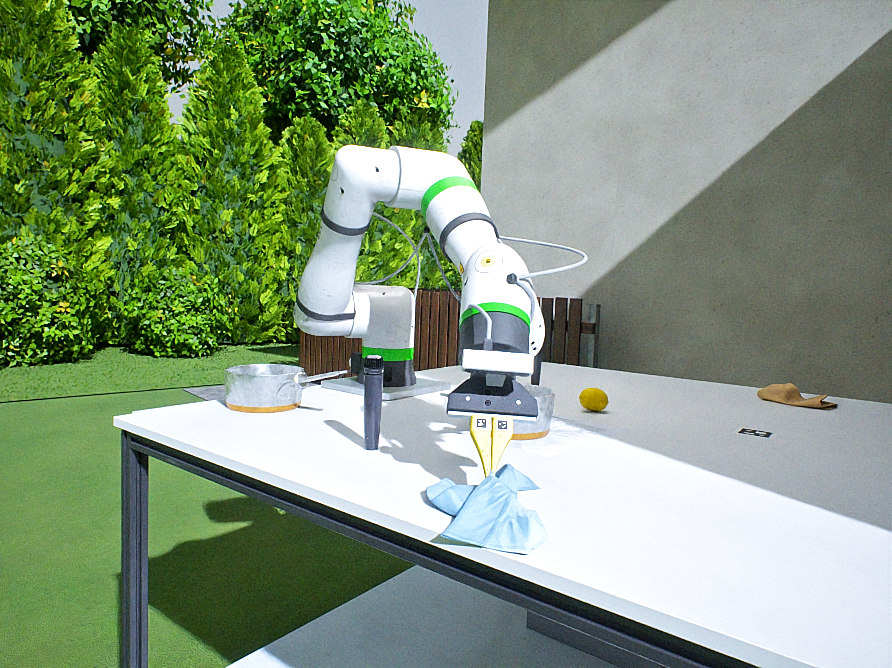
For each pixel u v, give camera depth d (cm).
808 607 54.3
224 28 1309.8
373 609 161.6
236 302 892.1
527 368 75.5
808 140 317.2
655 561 62.4
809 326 318.5
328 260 131.9
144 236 870.0
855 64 300.9
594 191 416.4
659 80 379.1
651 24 382.5
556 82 439.0
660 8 377.7
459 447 103.5
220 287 841.4
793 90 322.1
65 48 794.0
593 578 58.2
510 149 473.5
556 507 76.8
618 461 98.6
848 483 91.4
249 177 964.7
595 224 416.3
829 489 88.1
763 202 334.4
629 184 396.2
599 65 411.6
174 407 127.8
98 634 185.7
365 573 230.9
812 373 317.8
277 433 108.3
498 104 482.2
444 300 481.8
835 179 308.3
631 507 77.8
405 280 1153.2
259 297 923.4
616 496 81.7
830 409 150.9
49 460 353.8
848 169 304.0
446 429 116.0
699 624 51.0
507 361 75.7
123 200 856.1
